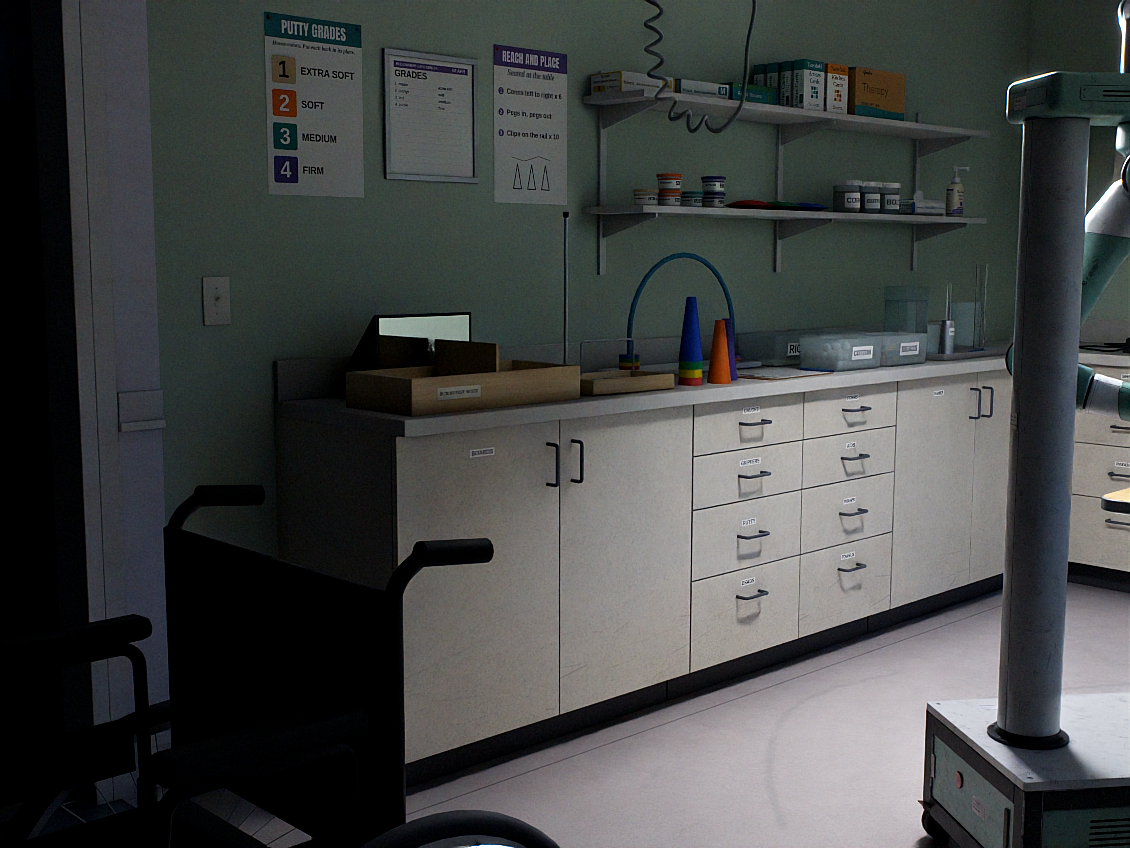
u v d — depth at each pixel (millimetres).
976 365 4638
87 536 3038
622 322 4183
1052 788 2497
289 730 1467
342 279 3457
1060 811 2509
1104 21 5490
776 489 3978
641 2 4109
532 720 3373
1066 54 5617
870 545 4350
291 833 2971
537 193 3888
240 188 3233
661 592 3665
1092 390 2673
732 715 3736
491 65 3729
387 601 1549
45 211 3035
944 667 4173
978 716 2843
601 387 3476
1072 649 4366
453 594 3156
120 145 3018
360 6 3418
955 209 5065
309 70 3331
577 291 4037
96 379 3018
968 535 4776
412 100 3549
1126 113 2492
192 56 3117
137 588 3146
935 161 5320
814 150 4774
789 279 4744
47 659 1820
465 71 3661
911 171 5209
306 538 3298
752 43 4486
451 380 3108
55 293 3035
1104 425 5018
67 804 3125
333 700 1659
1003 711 2704
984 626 4634
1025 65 5731
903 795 3186
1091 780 2505
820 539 4156
